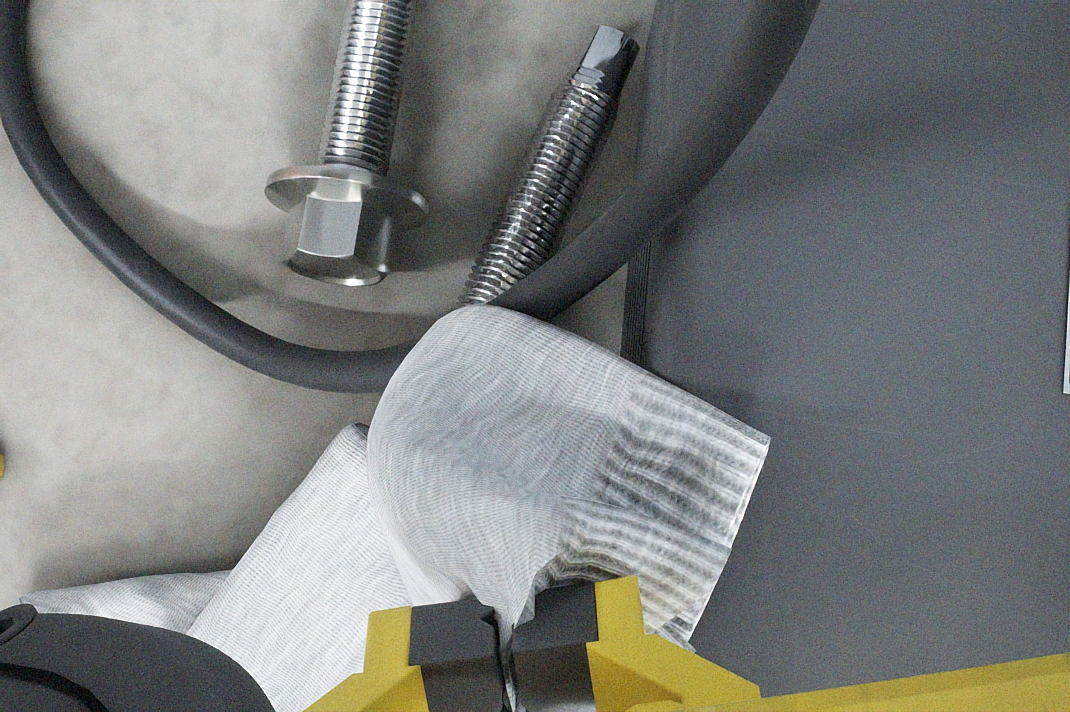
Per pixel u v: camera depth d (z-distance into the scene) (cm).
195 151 41.1
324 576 37.2
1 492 40.2
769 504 29.8
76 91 41.2
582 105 40.0
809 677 29.5
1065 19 30.8
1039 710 21.4
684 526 29.4
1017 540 29.7
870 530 29.7
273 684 37.2
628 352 36.8
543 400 31.0
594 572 27.5
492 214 41.0
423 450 29.1
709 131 26.7
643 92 39.9
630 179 41.1
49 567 40.0
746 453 29.1
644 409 30.0
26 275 40.7
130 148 41.1
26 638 10.1
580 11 41.6
